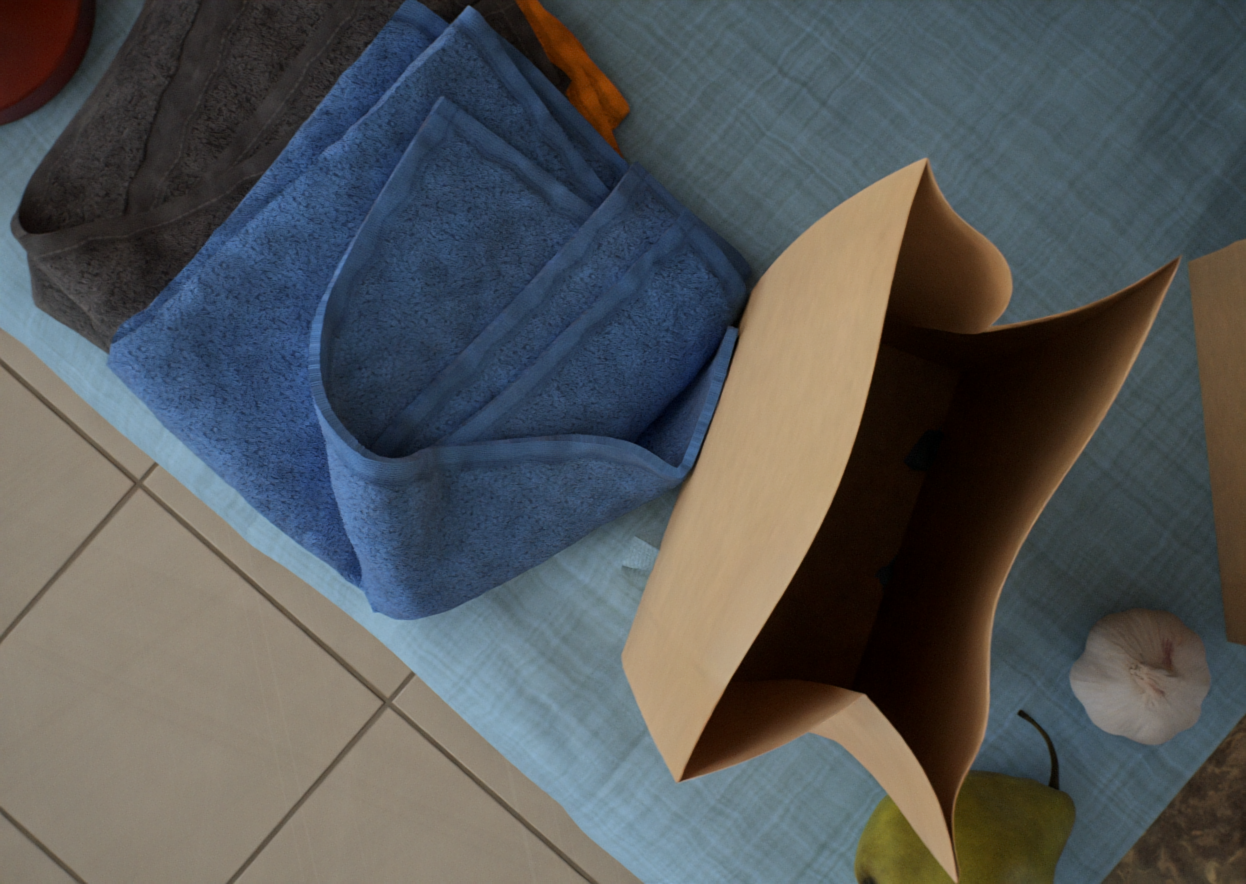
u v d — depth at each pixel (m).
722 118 0.599
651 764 0.588
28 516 1.504
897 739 0.330
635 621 0.575
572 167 0.554
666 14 0.599
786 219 0.598
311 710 1.499
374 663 1.502
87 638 1.500
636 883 1.496
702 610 0.393
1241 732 0.594
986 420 0.521
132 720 1.498
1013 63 0.601
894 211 0.337
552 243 0.551
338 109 0.524
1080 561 0.594
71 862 1.493
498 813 1.497
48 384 1.509
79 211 0.549
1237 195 0.599
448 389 0.537
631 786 0.588
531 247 0.546
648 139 0.598
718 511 0.435
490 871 1.495
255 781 1.497
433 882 1.494
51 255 0.523
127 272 0.526
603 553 0.591
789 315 0.419
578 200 0.553
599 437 0.547
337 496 0.516
